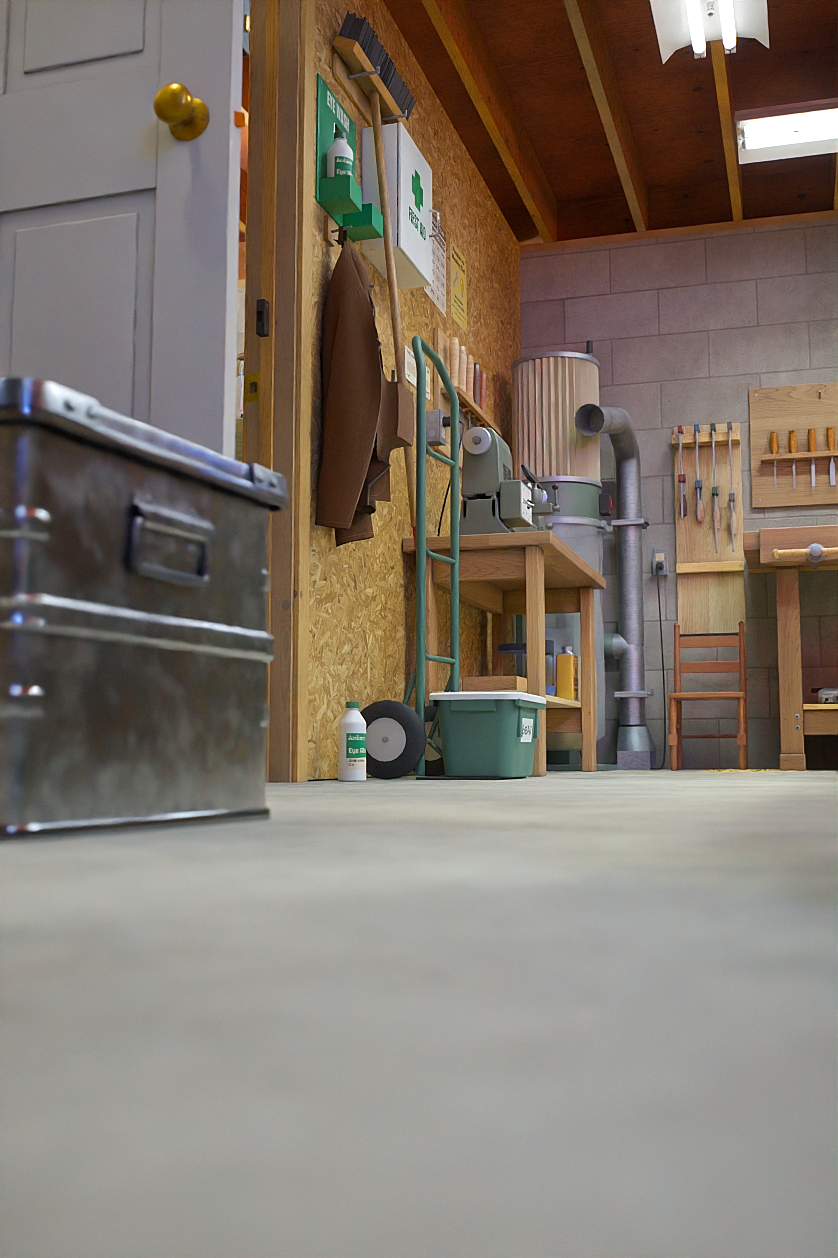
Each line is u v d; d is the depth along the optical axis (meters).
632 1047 0.281
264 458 2.917
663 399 5.241
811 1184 0.190
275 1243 0.168
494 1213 0.179
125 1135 0.215
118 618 1.029
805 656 4.972
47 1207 0.180
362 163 3.448
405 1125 0.222
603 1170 0.197
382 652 3.496
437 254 4.175
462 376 4.221
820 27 4.212
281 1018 0.312
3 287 1.767
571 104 4.739
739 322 5.180
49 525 0.967
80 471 1.004
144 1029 0.299
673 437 5.114
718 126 4.901
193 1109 0.232
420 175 3.591
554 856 0.804
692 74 4.520
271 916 0.509
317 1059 0.270
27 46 1.794
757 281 5.175
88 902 0.554
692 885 0.625
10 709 0.928
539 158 5.177
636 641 5.016
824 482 4.999
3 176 1.779
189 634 1.123
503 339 5.112
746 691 4.811
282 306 2.956
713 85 4.595
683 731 5.082
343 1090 0.245
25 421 0.955
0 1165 0.199
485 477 3.714
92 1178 0.193
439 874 0.686
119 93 1.735
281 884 0.633
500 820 1.237
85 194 1.734
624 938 0.447
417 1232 0.172
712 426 5.039
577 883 0.637
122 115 1.730
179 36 1.715
